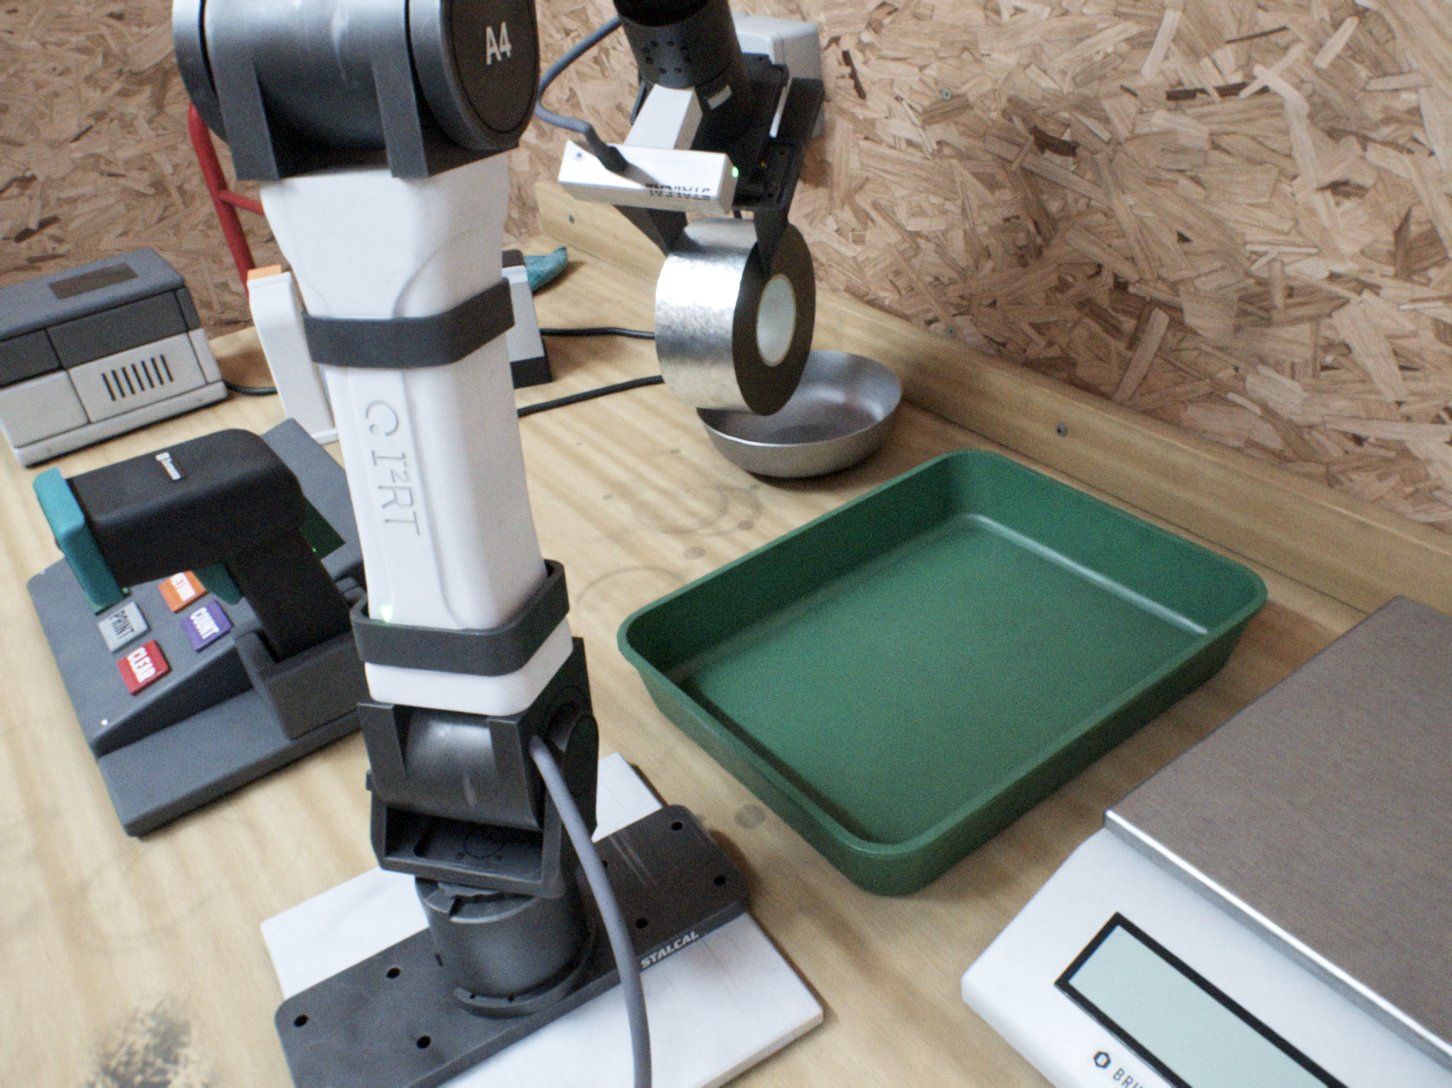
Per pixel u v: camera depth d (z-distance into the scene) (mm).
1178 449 742
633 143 632
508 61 368
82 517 543
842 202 949
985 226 831
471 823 493
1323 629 672
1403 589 653
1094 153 732
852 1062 482
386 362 383
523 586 445
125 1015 537
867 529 750
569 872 465
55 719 720
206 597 725
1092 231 757
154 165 1896
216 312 2041
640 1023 394
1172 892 479
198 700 683
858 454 832
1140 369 770
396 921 553
